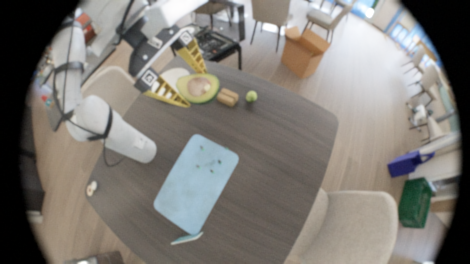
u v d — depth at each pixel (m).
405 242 0.948
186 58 0.238
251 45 1.713
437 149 0.741
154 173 0.490
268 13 1.185
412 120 1.432
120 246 1.031
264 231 0.436
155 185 0.478
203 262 0.406
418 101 1.579
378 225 0.384
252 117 0.546
